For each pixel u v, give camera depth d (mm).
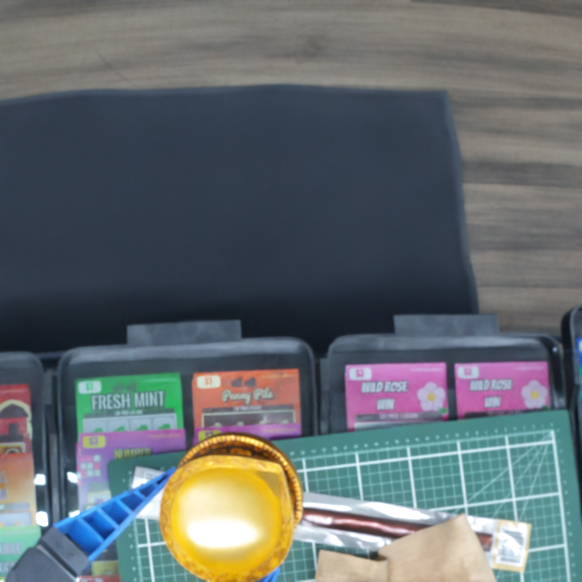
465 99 1925
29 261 1903
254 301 1899
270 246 1905
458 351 953
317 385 930
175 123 1910
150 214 1907
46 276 1902
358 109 1912
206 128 1911
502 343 953
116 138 1911
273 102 1912
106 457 933
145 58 1926
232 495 631
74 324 1895
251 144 1912
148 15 1930
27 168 1910
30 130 1910
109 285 1902
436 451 892
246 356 952
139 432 932
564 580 888
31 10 1930
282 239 1906
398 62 1927
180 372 951
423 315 927
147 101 1911
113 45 1927
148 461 891
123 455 933
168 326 926
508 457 892
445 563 860
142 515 882
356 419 937
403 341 951
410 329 926
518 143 1922
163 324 926
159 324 926
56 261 1903
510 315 1908
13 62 1925
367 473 891
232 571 631
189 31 1928
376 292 1901
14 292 1901
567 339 939
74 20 1929
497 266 1911
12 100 1910
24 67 1925
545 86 1927
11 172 1910
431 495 891
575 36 1933
